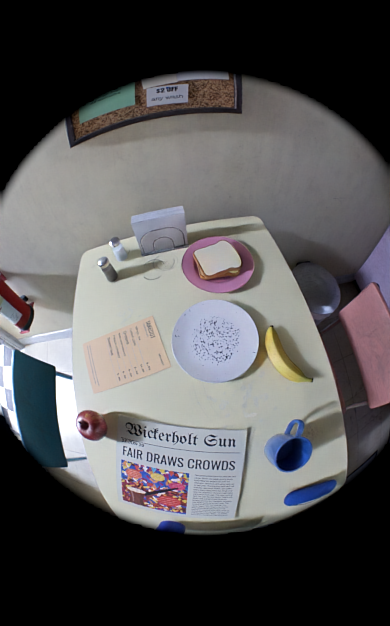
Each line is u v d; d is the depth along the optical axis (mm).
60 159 329
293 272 962
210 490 296
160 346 470
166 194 569
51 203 444
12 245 483
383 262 954
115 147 378
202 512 257
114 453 341
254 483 304
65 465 366
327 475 276
